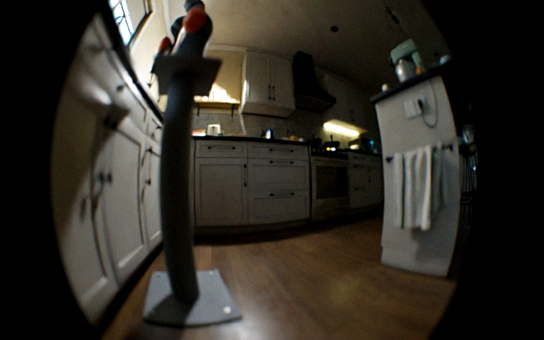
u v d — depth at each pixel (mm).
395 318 233
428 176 360
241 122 2360
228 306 539
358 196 2267
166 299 472
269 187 1796
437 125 309
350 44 2004
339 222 1989
